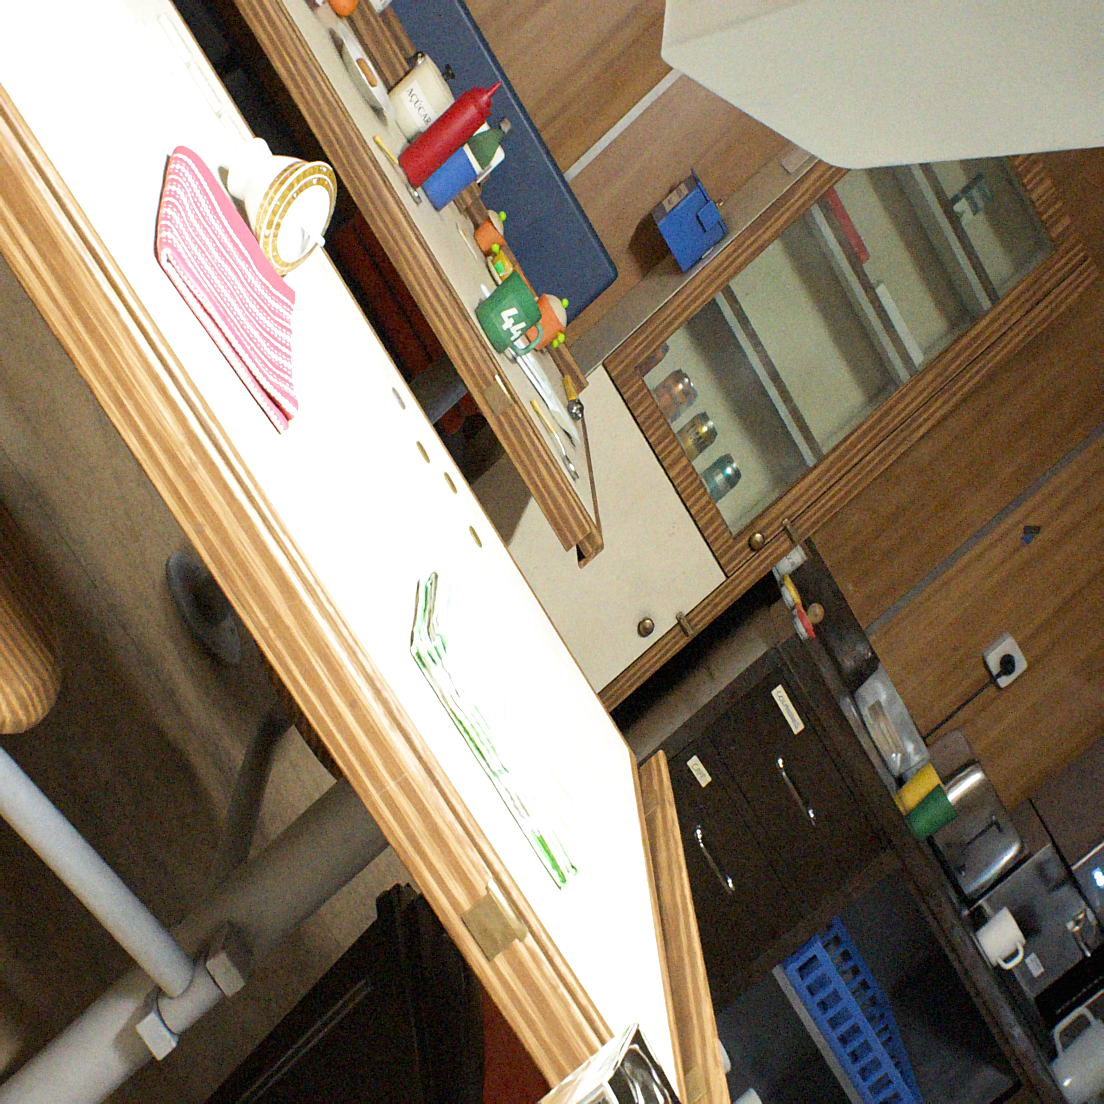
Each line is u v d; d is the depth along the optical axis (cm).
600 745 202.9
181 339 135.3
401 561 162.3
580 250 407.4
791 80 10.4
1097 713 442.8
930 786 399.2
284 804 321.6
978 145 10.9
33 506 288.3
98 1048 182.5
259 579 133.3
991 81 10.0
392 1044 196.8
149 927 172.9
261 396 144.7
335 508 150.9
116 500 322.3
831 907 389.3
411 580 162.1
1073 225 412.6
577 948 149.9
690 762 380.3
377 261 375.4
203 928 180.5
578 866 154.2
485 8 398.4
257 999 271.5
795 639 371.2
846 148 11.3
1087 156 408.7
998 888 427.0
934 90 10.2
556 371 353.9
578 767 186.3
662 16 399.4
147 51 173.2
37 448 301.7
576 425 338.4
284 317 160.2
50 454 305.4
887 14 9.3
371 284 375.7
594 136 405.8
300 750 343.2
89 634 283.0
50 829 166.1
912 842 383.1
